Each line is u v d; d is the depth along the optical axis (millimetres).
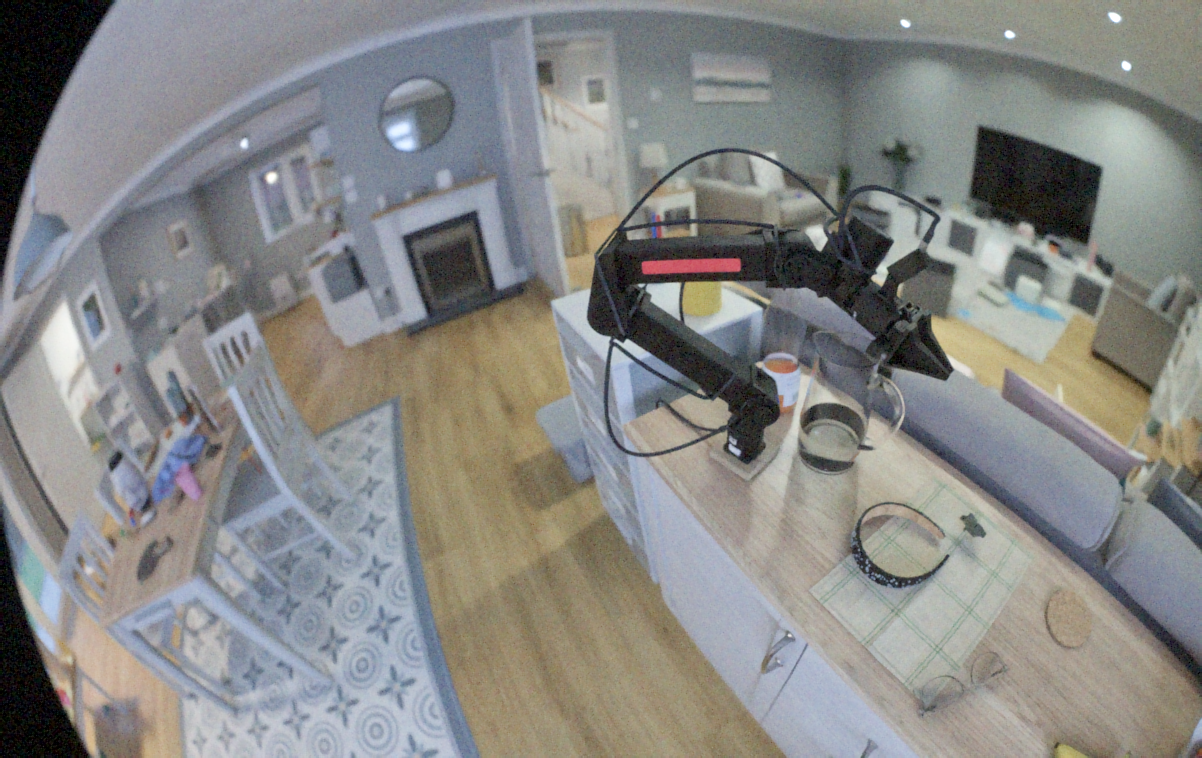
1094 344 2217
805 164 4703
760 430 653
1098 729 252
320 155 2307
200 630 931
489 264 3322
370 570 1394
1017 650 396
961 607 469
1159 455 1011
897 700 392
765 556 581
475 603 1322
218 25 467
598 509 1655
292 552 1413
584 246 4040
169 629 584
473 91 2541
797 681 598
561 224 3829
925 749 333
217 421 1017
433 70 2266
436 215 2799
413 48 2069
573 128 5040
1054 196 2788
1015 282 3040
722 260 511
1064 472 512
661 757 926
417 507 1670
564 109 4889
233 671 856
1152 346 1743
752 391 624
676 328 598
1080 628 379
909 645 444
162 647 498
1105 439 633
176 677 485
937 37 2951
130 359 1423
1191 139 1155
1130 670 291
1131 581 373
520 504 1685
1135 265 2291
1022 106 2647
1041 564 487
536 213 2980
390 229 2631
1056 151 2543
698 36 3190
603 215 5164
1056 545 537
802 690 595
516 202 3231
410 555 1468
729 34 3312
